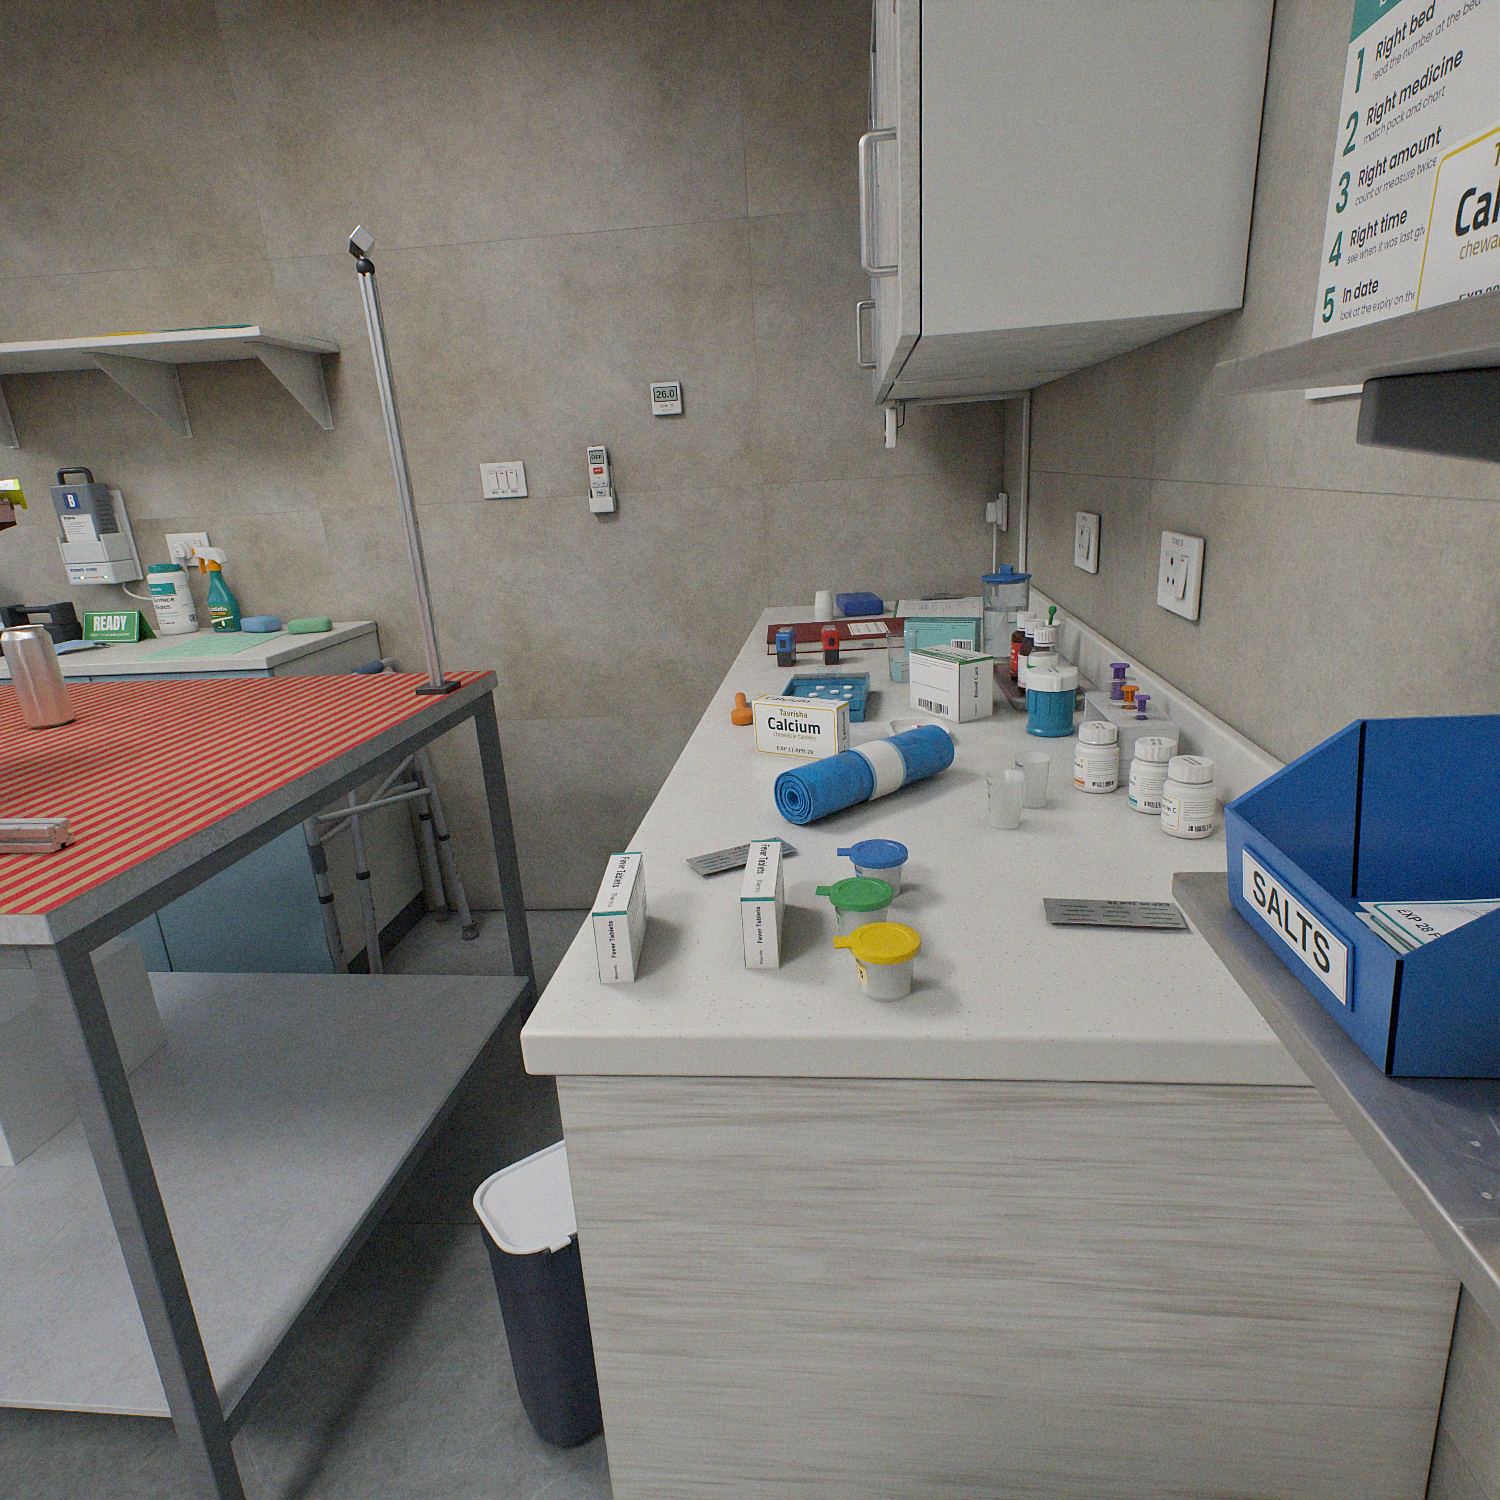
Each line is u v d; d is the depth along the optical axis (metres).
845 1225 0.645
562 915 2.780
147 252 2.369
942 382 1.562
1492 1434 0.594
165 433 2.501
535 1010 0.645
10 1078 1.537
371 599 2.582
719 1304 0.677
